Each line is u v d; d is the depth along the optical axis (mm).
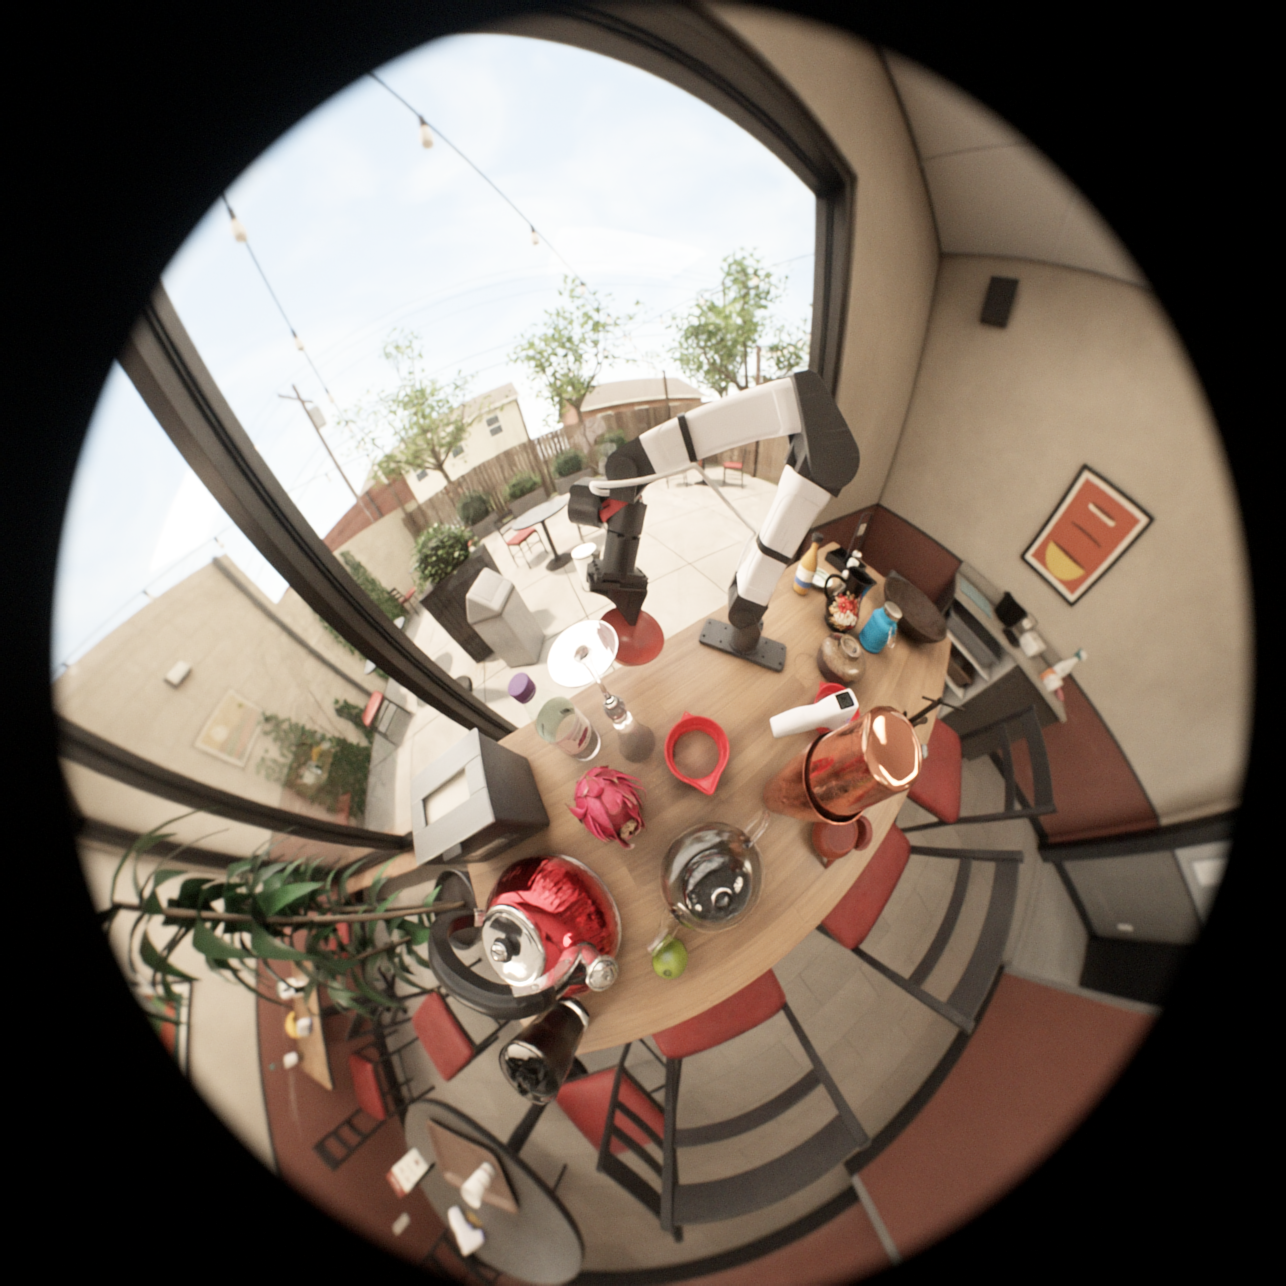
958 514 576
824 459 151
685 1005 136
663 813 322
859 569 373
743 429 170
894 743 100
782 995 205
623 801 276
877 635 377
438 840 176
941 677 324
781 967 537
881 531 1236
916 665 363
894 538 1151
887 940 400
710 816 309
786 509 225
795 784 188
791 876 229
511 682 231
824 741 169
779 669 422
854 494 861
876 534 1294
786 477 213
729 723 391
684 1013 127
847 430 118
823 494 187
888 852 332
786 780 214
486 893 241
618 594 370
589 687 472
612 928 193
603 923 188
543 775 375
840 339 232
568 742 303
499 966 109
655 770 363
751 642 423
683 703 426
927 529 849
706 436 187
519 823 246
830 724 292
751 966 160
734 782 333
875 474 846
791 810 202
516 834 261
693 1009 130
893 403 464
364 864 576
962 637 690
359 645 234
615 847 297
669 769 361
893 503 1019
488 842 226
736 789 326
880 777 93
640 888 257
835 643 385
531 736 423
